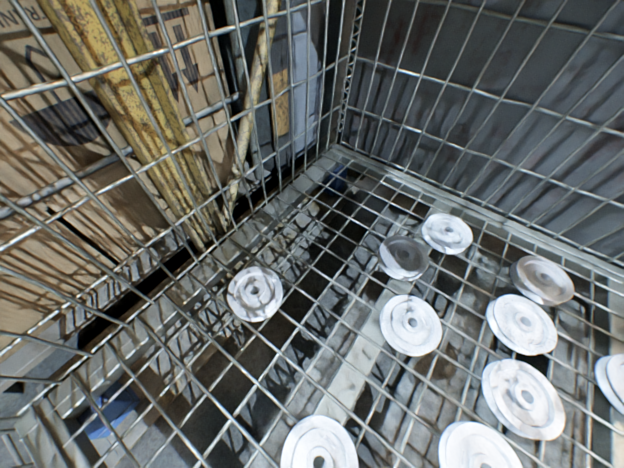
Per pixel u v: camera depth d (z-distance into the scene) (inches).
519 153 18.06
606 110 14.22
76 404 12.73
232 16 15.54
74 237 15.73
